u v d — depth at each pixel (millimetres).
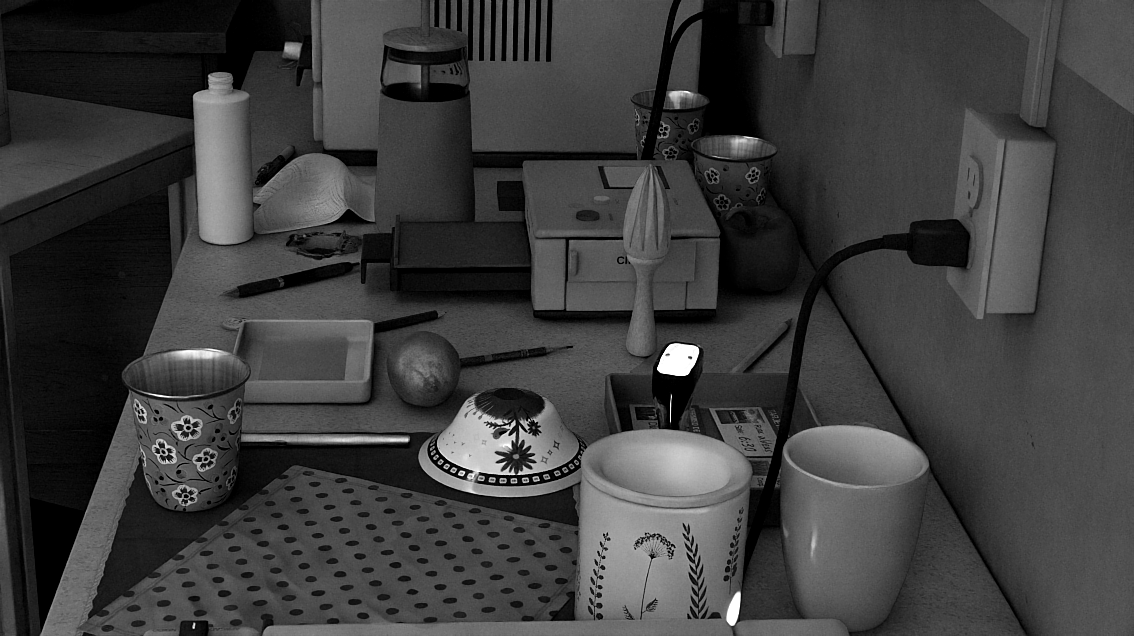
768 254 1641
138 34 2494
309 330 1531
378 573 1174
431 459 1319
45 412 2711
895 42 1462
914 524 1102
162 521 1233
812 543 1100
